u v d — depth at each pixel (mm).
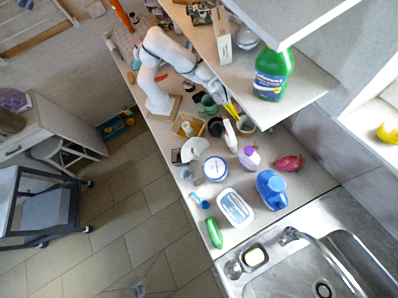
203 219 937
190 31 809
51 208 1800
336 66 573
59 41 1563
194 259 1689
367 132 629
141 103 1299
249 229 881
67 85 1841
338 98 627
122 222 1942
